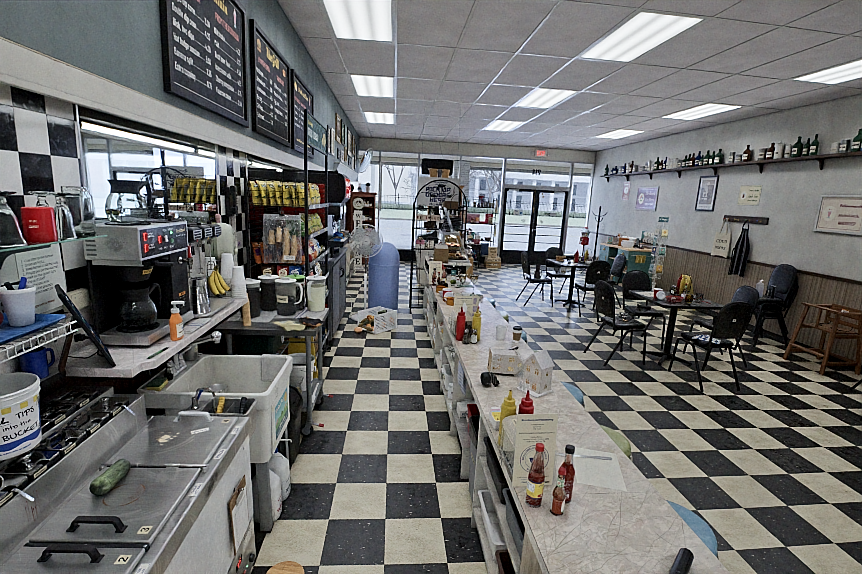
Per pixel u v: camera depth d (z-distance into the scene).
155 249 1.753
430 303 5.354
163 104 1.763
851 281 4.912
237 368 2.438
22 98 1.376
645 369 4.672
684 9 3.125
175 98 1.858
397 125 9.072
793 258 5.703
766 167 6.165
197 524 1.298
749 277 6.435
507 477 1.549
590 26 3.550
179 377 2.116
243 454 1.712
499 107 6.859
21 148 1.383
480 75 5.150
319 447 2.954
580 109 6.682
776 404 3.924
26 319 1.210
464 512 2.398
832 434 3.401
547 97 6.052
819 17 3.067
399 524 2.286
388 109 7.440
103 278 1.725
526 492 1.382
